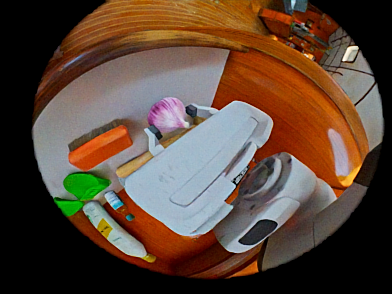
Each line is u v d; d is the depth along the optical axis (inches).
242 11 20.08
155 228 4.74
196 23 21.04
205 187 2.60
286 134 7.58
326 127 4.17
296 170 2.08
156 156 3.00
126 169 5.10
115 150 3.05
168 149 3.25
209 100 10.47
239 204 2.90
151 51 2.50
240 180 10.76
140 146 6.29
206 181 2.74
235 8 16.86
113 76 2.08
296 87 4.69
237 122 4.62
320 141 5.05
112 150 2.89
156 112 4.34
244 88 7.68
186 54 3.86
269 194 2.09
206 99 9.73
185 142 3.52
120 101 3.06
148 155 6.55
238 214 2.22
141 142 6.13
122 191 6.78
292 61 3.71
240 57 5.83
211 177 2.85
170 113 4.60
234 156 3.48
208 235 5.23
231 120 4.65
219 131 4.10
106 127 2.88
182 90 6.00
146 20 9.71
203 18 19.56
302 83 4.18
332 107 3.14
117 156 4.61
